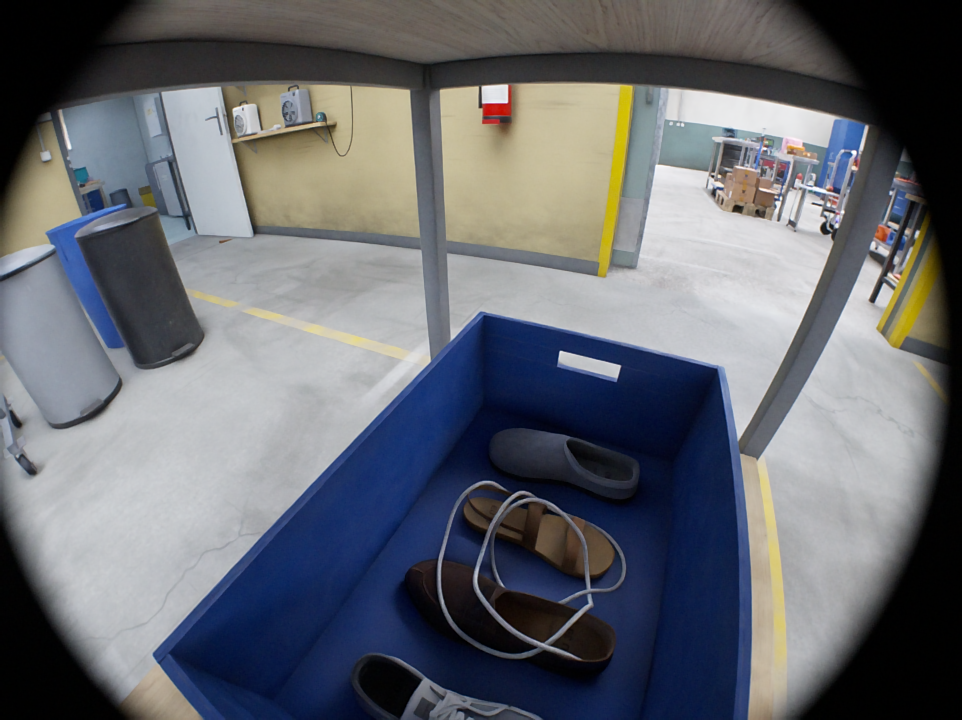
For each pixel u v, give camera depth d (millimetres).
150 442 943
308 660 353
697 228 2891
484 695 328
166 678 316
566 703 315
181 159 2828
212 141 2526
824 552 597
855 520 639
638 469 516
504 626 333
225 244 2849
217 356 1339
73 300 951
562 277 1889
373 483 417
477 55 456
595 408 604
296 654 339
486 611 354
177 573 626
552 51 420
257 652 282
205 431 989
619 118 1446
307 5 214
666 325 1445
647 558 449
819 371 1140
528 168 1768
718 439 392
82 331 984
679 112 8030
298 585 325
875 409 941
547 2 238
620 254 1988
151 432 978
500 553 472
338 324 1518
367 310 1619
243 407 1081
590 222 1771
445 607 379
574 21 284
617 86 1377
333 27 279
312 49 337
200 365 1288
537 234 1939
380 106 1928
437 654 366
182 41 220
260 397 1122
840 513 664
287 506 788
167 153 4926
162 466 869
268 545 279
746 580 232
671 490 538
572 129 1570
